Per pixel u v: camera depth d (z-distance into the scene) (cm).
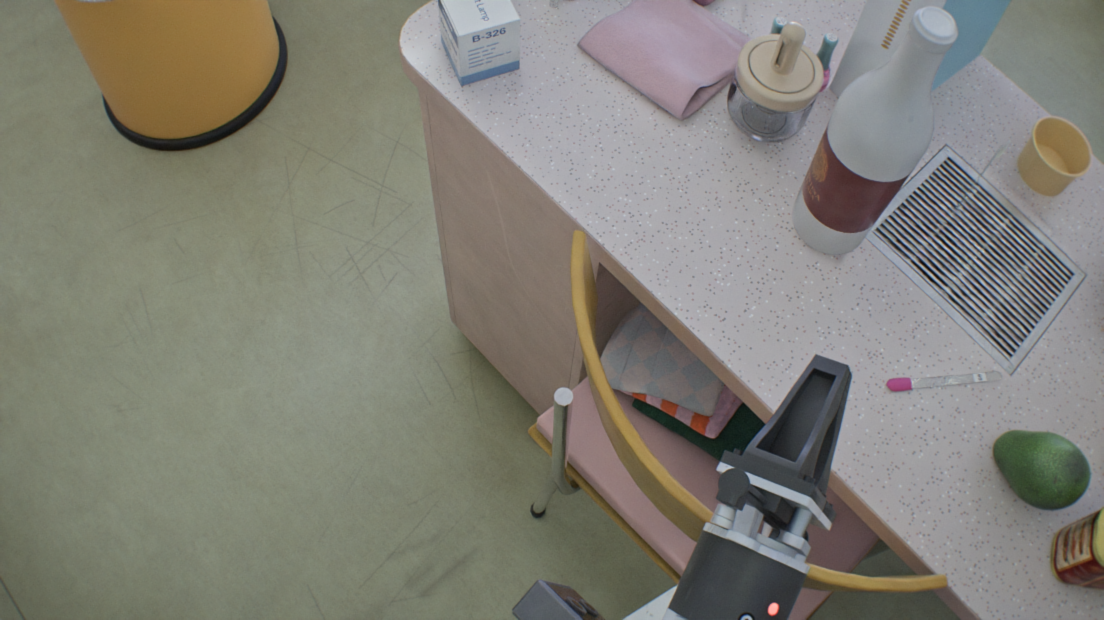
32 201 168.8
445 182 115.0
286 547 143.5
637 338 110.3
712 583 41.9
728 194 87.2
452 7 86.1
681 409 104.6
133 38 145.7
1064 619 70.6
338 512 146.4
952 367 80.5
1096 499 75.3
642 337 110.2
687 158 88.7
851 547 101.7
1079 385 80.1
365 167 174.1
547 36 94.6
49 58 184.5
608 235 84.8
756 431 104.2
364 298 162.6
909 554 74.0
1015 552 73.2
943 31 60.7
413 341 159.5
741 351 80.4
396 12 191.0
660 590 143.1
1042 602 71.3
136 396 152.9
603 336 116.0
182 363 155.9
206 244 166.0
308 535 144.5
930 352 81.0
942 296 83.7
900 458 76.7
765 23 96.8
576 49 94.0
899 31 79.9
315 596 140.4
